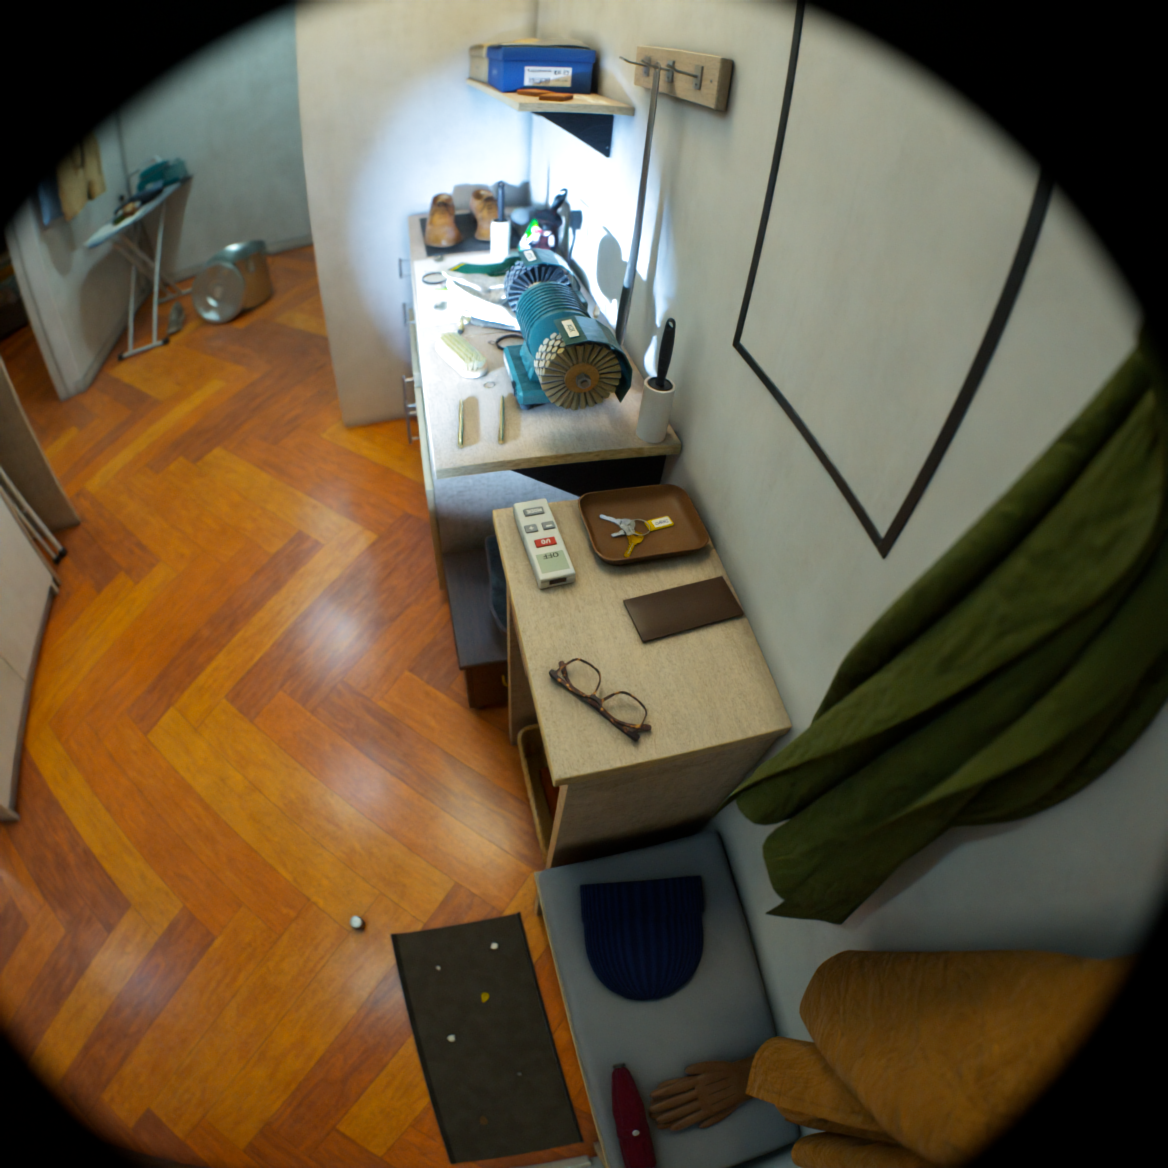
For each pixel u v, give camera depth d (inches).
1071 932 11.65
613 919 37.32
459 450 37.53
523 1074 45.42
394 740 63.88
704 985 35.43
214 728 63.01
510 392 41.22
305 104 47.24
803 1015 22.35
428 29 42.28
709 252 28.91
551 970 51.59
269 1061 43.55
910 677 13.70
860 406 20.83
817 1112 16.81
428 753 63.31
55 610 70.54
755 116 19.84
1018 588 10.18
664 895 38.06
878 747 16.46
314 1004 47.75
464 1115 42.61
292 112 104.53
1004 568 10.69
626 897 37.90
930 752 13.52
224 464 87.27
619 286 43.67
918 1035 13.56
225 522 80.27
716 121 23.01
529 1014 48.89
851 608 24.25
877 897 23.42
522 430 38.83
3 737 52.54
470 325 46.72
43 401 103.86
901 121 12.16
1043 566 9.44
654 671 32.19
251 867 54.82
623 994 34.66
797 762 18.08
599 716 30.65
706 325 31.79
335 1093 42.68
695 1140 28.83
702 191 27.27
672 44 22.93
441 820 59.41
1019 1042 8.90
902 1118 10.76
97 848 53.07
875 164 14.61
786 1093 19.41
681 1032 33.56
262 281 116.08
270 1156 37.13
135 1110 36.31
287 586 74.33
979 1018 11.41
